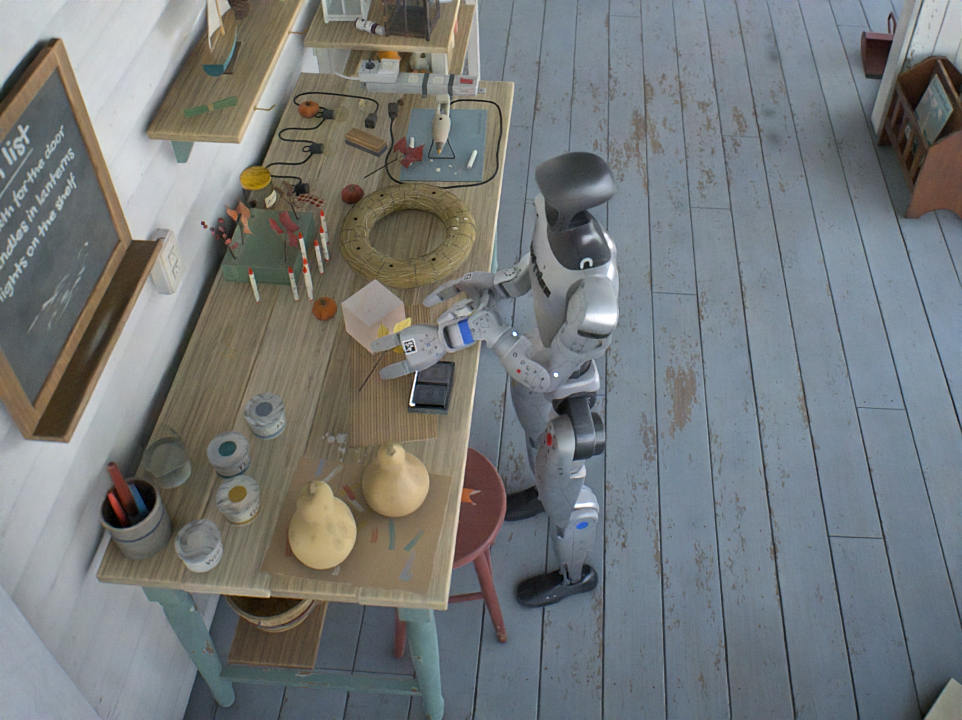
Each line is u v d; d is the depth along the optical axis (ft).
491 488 7.074
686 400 9.446
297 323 6.960
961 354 9.918
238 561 5.595
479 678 7.427
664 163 12.122
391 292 6.799
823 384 9.612
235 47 6.852
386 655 7.544
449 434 6.288
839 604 7.932
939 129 11.262
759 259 10.901
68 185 5.169
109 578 5.507
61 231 5.114
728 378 9.652
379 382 6.575
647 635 7.707
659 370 9.715
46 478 5.163
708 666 7.526
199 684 7.332
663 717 7.233
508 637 7.676
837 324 10.219
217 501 5.689
